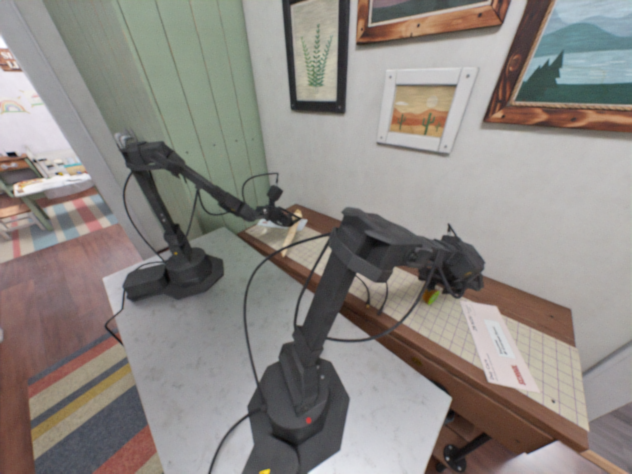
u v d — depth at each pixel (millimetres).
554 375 526
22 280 1970
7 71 3294
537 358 559
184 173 595
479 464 974
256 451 371
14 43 1146
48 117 3734
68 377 1297
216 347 575
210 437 428
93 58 1009
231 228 1291
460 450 791
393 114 745
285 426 376
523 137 578
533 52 497
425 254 275
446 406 461
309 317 340
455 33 571
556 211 602
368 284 774
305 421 381
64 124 1366
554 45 477
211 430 436
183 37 825
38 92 1262
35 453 1029
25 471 983
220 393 489
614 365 663
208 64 917
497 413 520
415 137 725
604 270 594
